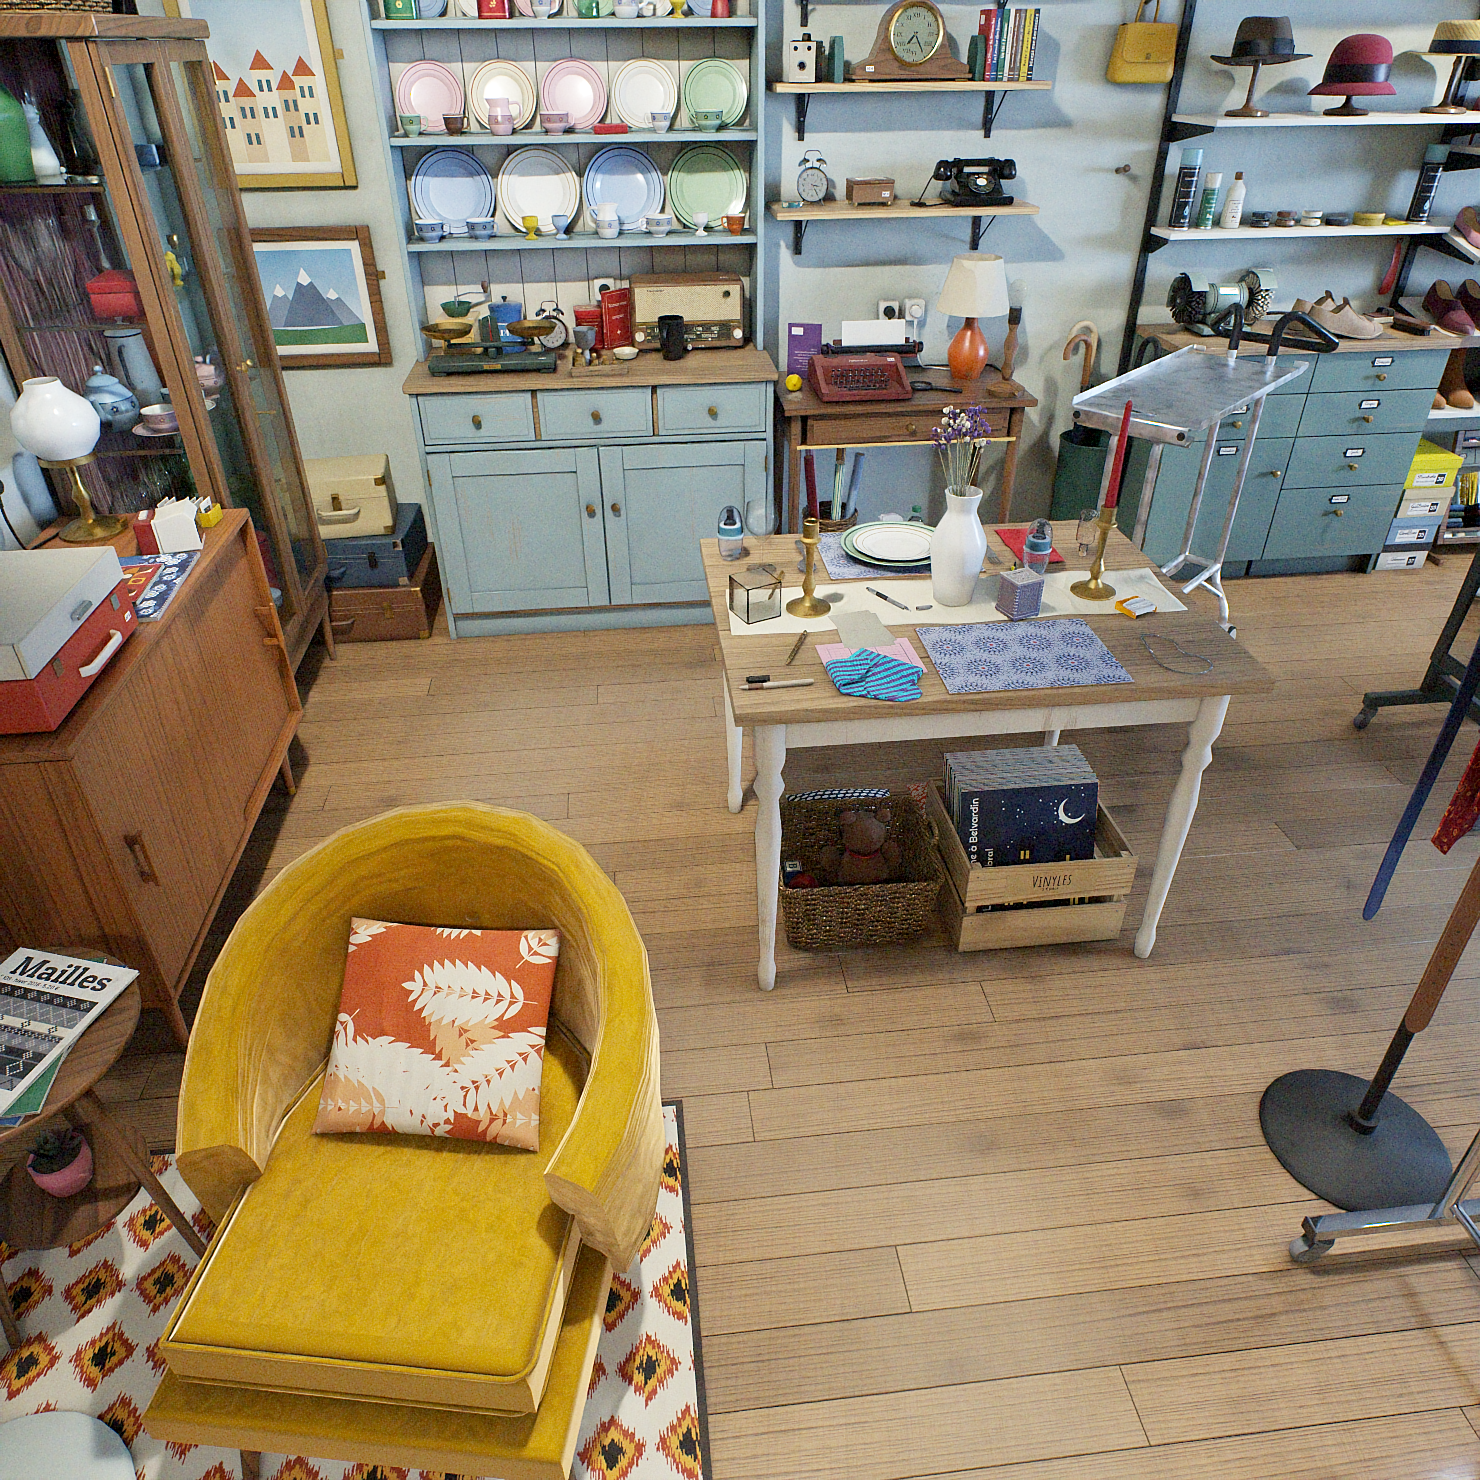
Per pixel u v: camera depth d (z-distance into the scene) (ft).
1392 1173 6.144
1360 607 12.411
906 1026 7.196
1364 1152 6.236
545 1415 4.139
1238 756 9.869
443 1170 4.635
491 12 9.554
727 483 11.207
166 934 6.501
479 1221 4.434
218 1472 4.963
